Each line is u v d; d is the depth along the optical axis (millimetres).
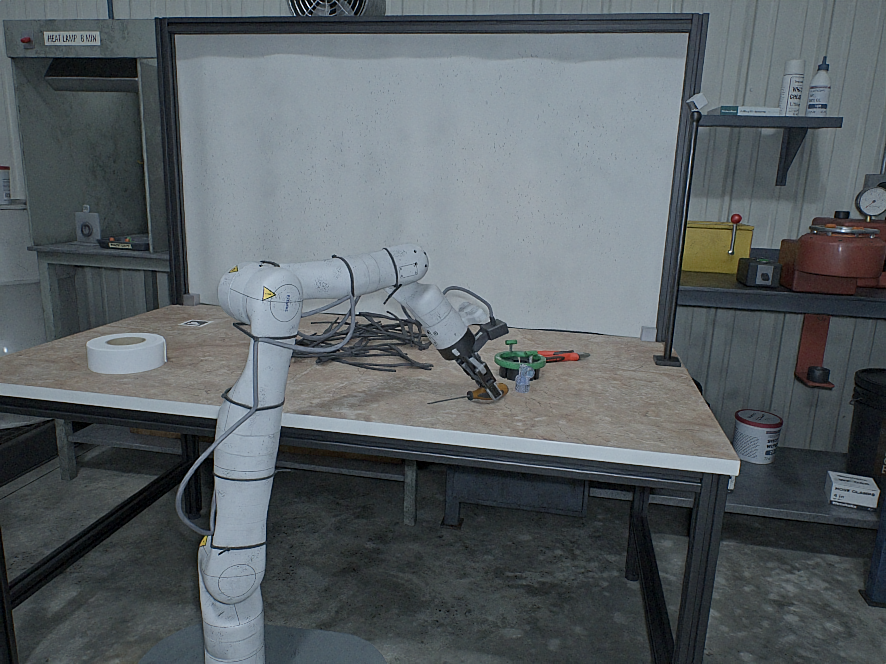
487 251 1962
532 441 1129
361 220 2014
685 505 2138
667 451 1096
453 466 2240
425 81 1880
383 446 1206
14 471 2511
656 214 1829
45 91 2314
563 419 1226
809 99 2224
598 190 1858
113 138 2672
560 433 1157
